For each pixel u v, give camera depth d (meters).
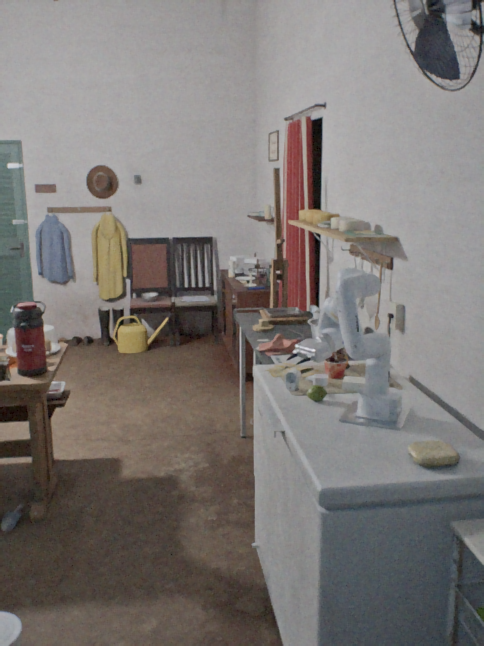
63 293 6.870
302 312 3.932
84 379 5.588
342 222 3.149
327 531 1.700
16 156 6.511
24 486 3.652
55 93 6.436
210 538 3.114
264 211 6.054
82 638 2.443
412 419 2.148
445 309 2.457
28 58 6.333
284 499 2.187
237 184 6.879
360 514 1.701
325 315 2.276
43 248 6.663
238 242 7.014
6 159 6.511
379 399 2.105
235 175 6.856
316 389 2.305
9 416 3.674
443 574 1.779
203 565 2.898
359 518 1.704
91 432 4.422
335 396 2.378
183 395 5.162
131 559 2.947
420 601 1.787
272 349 3.241
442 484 1.718
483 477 1.738
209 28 6.506
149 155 6.689
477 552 1.528
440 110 2.439
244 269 6.312
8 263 6.740
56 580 2.797
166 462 3.949
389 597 1.770
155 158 6.704
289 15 4.974
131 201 6.763
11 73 6.341
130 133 6.616
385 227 3.066
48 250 6.649
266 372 2.675
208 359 6.178
